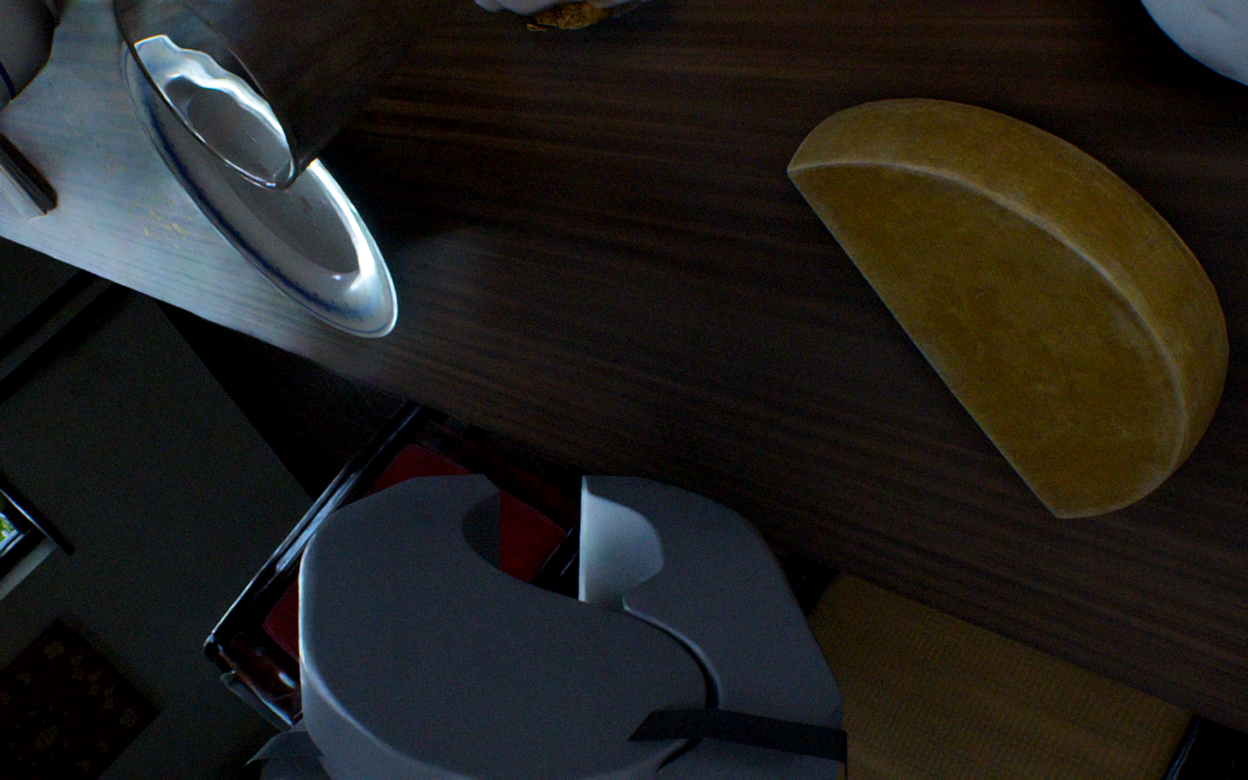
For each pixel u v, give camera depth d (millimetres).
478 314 605
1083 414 315
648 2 356
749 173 381
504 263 544
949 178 286
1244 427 319
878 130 304
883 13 301
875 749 854
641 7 359
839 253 380
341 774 134
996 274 298
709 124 377
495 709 132
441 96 475
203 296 938
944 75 302
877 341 399
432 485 220
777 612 155
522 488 1437
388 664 142
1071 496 343
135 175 828
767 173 375
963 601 485
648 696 135
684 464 569
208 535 4533
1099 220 278
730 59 350
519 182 483
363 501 204
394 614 154
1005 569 447
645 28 365
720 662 143
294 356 3776
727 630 150
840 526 509
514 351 608
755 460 518
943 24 291
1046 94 286
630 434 586
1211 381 295
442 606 156
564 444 653
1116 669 445
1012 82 290
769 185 379
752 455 517
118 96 734
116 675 4397
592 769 121
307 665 143
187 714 4669
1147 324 279
